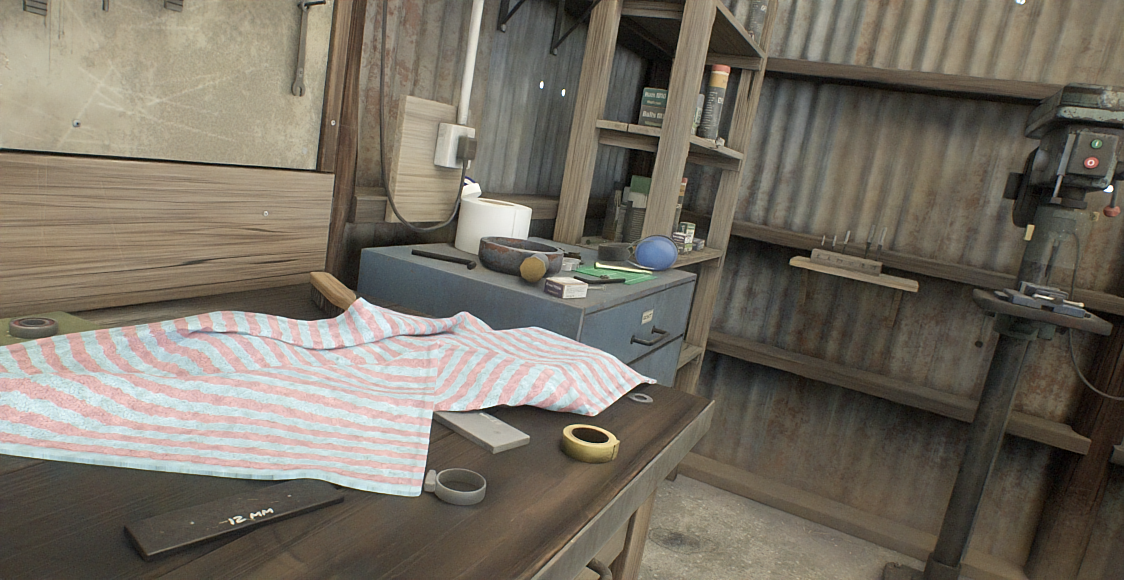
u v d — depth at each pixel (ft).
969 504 6.823
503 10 5.009
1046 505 7.649
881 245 7.481
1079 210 7.432
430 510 1.769
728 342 8.765
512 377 2.480
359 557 1.527
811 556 7.693
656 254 5.319
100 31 2.613
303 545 1.535
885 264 7.849
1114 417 7.083
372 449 2.011
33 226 2.558
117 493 1.608
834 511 8.511
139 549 1.411
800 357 8.622
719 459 9.463
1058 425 7.527
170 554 1.422
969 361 7.993
